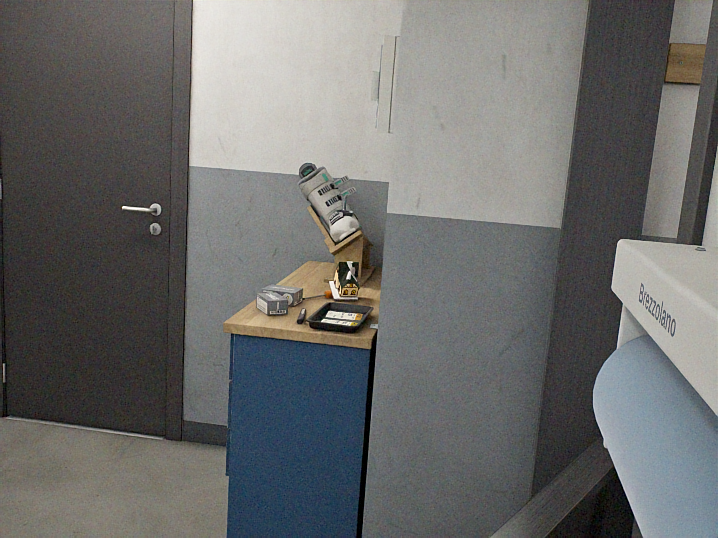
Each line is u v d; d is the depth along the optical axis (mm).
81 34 3140
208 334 3291
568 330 1737
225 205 3173
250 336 2093
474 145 1875
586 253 1700
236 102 3087
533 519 1175
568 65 1807
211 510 2820
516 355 1953
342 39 2974
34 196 3306
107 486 2944
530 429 1983
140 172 3209
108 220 3271
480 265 1926
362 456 2109
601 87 1631
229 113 3100
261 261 3192
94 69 3159
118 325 3354
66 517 2702
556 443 1790
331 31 2976
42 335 3423
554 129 1838
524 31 1809
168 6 3062
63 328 3400
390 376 2018
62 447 3251
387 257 1960
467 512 2053
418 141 1895
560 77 1814
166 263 3265
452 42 1839
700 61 1742
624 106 1631
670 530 338
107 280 3323
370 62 2973
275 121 3075
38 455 3162
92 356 3402
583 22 1784
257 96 3069
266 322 2119
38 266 3364
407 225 1937
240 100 3083
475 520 2054
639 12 1593
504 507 2034
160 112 3147
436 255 1939
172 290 3266
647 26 1595
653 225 1842
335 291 2452
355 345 2039
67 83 3188
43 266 3360
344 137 3043
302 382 2094
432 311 1968
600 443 1491
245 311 2223
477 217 1906
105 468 3090
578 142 1659
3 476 2964
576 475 1341
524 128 1849
